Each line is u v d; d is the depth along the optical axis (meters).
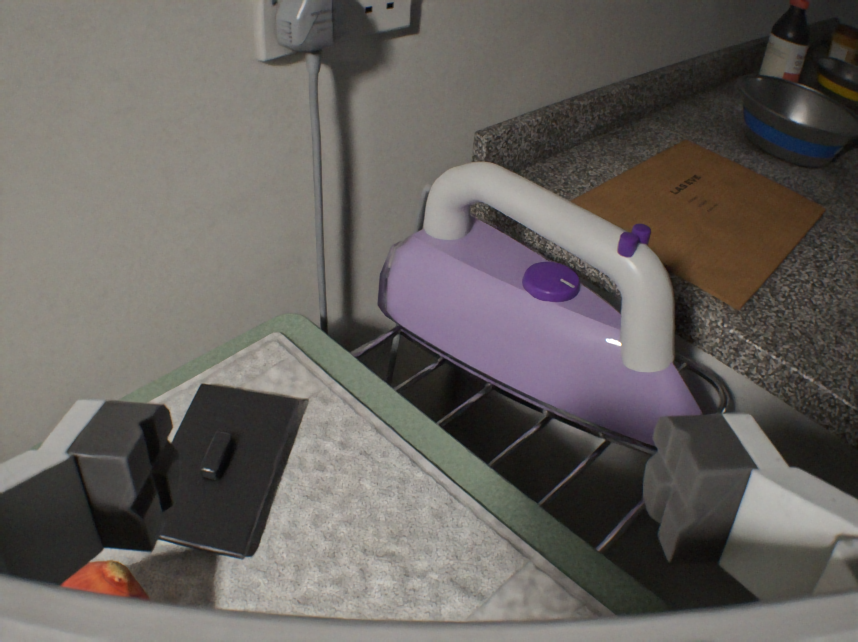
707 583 0.718
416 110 0.593
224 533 0.365
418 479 0.420
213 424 0.427
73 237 0.412
